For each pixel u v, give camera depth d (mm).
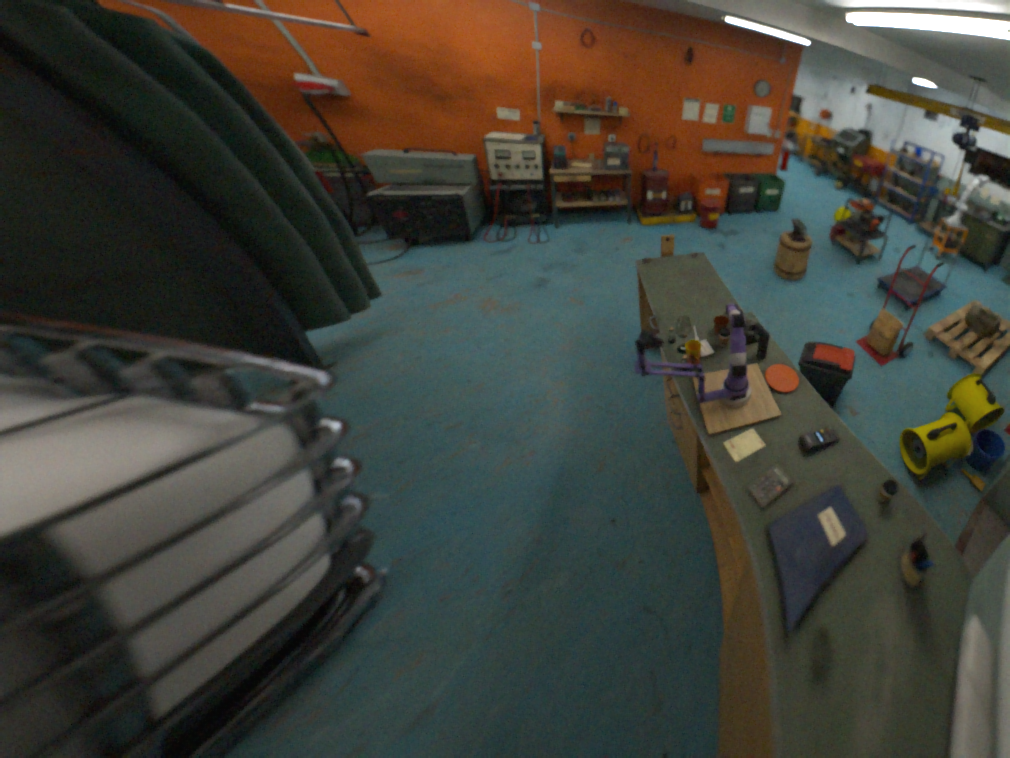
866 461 1268
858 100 8836
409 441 1599
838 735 720
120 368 1087
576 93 3581
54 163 1386
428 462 1538
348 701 1181
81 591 846
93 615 879
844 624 805
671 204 5039
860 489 1135
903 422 2483
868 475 1203
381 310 2164
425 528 1390
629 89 4015
